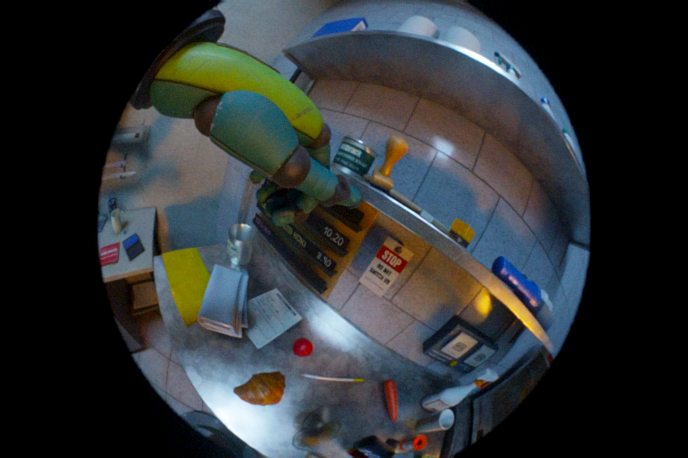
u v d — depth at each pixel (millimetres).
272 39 374
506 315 205
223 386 118
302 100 52
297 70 390
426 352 286
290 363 274
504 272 117
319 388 237
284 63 486
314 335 394
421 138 301
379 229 375
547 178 96
